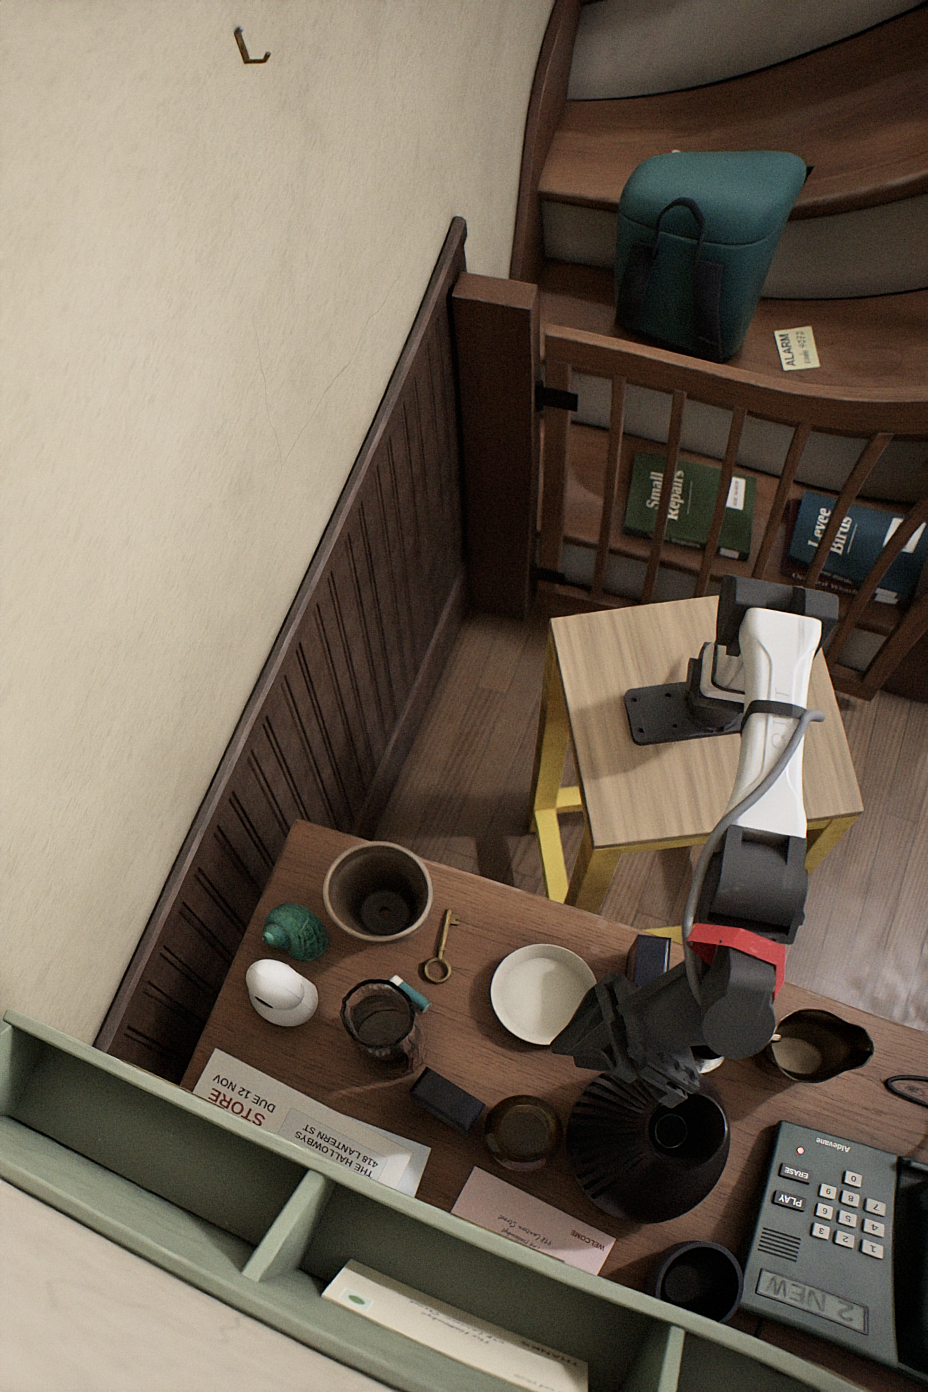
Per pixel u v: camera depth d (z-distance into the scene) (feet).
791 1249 2.982
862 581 5.153
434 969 3.917
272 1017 3.891
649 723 3.907
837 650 5.286
